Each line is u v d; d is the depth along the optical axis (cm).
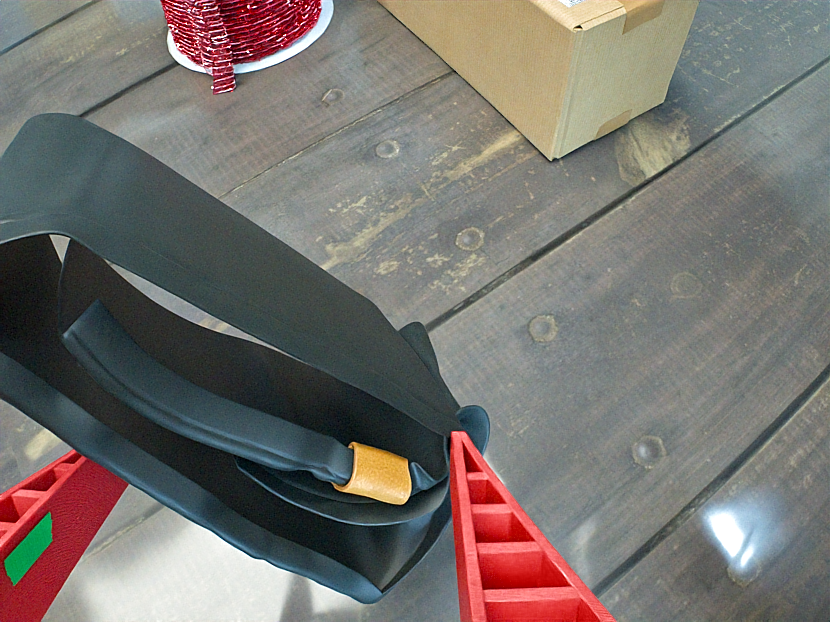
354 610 25.5
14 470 28.9
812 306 31.8
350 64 42.5
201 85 42.3
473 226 35.1
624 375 30.4
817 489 27.0
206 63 41.5
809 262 33.2
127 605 25.7
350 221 35.6
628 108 36.9
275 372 19.3
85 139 14.8
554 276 33.3
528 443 28.9
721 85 40.5
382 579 19.3
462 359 31.2
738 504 26.9
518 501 27.6
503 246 34.4
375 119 39.6
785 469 27.6
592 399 29.8
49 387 11.6
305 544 19.1
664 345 31.1
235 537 14.9
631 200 35.7
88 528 14.2
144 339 16.3
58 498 12.9
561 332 31.7
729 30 43.7
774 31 43.7
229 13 39.1
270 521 18.9
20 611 10.9
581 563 26.1
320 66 42.5
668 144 37.8
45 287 15.6
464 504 12.8
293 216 36.0
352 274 33.9
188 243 12.6
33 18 49.1
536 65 32.7
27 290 14.4
